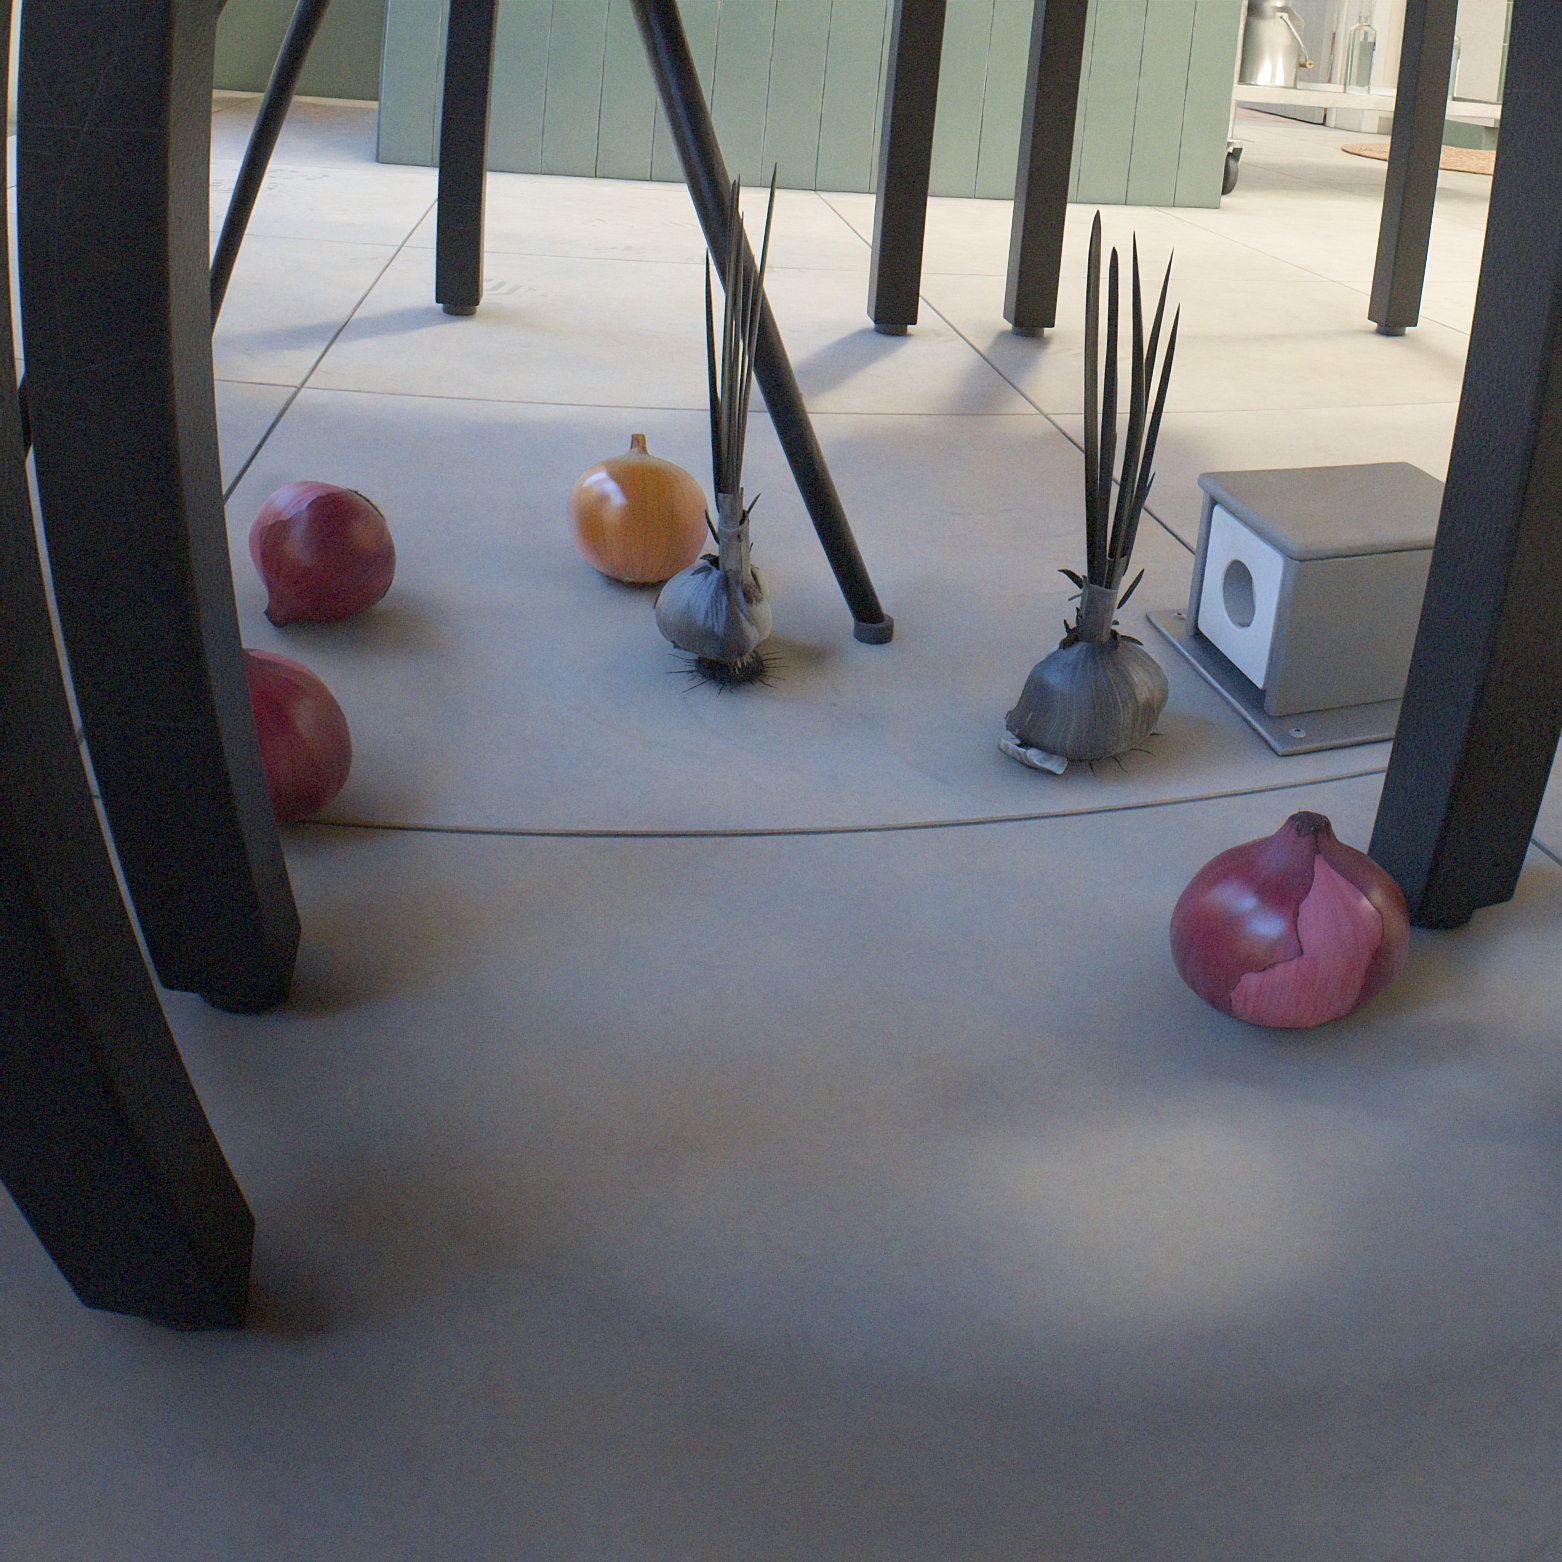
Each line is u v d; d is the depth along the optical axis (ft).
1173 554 2.788
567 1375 0.624
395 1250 0.713
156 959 0.914
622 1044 1.093
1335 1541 0.527
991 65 8.008
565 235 5.550
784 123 7.620
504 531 2.438
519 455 2.879
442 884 1.303
